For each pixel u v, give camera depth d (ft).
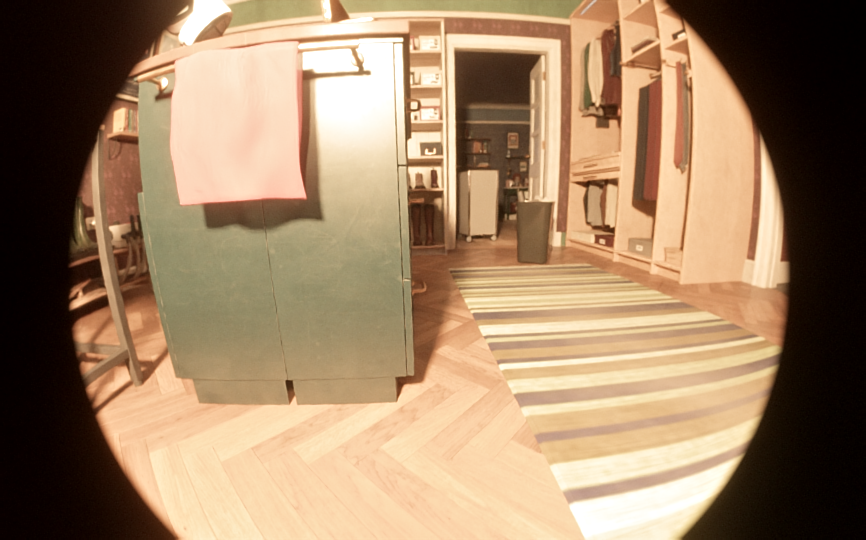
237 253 2.348
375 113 2.167
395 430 2.388
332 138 2.192
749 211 5.787
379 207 2.322
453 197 10.853
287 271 2.401
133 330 4.295
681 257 6.213
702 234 5.854
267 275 2.401
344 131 2.185
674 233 6.781
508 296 5.591
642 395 2.622
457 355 3.546
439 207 10.856
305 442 2.252
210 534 1.451
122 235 5.471
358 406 2.686
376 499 1.783
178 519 1.493
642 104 6.681
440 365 3.340
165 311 2.426
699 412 2.301
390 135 2.207
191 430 2.301
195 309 2.435
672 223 6.723
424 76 8.909
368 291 2.470
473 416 2.527
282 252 2.365
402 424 2.454
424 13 9.384
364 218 2.336
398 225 2.360
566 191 11.030
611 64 8.108
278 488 1.833
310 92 2.108
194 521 1.512
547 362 3.300
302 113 2.139
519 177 24.886
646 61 6.987
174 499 1.635
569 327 4.177
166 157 2.144
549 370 3.142
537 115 11.470
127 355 2.721
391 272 2.443
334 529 1.580
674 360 3.156
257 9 9.065
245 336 2.510
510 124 24.751
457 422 2.462
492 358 3.458
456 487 1.862
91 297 4.736
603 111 10.117
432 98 9.995
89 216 5.538
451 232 11.110
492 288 6.118
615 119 10.304
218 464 1.985
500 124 24.719
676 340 3.612
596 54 8.835
